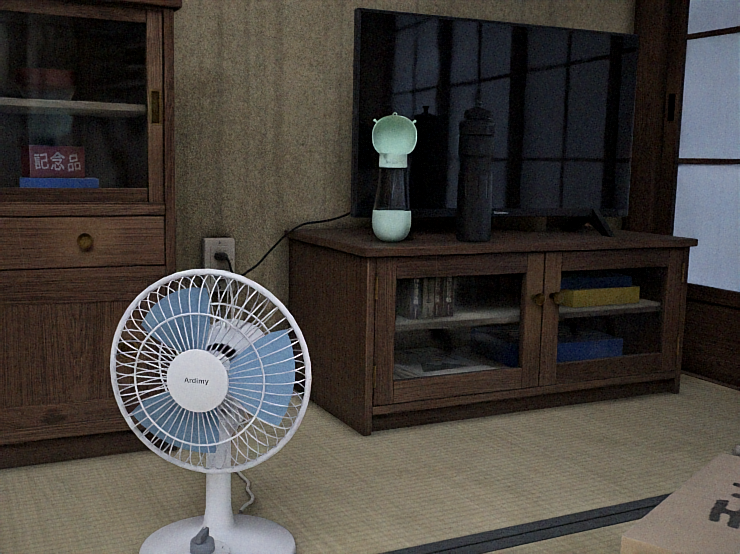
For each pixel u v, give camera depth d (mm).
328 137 2016
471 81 1881
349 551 1181
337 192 2045
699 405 1949
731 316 2170
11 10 1361
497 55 1897
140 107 1509
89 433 1496
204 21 1852
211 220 1916
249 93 1917
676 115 2293
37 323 1440
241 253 1958
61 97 1557
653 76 2324
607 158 2046
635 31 2378
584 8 2298
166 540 1146
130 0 1421
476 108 1744
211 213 1914
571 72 1976
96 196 1455
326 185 2030
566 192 2014
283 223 1994
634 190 2405
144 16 1452
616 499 1387
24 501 1325
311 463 1520
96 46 1749
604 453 1608
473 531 1254
